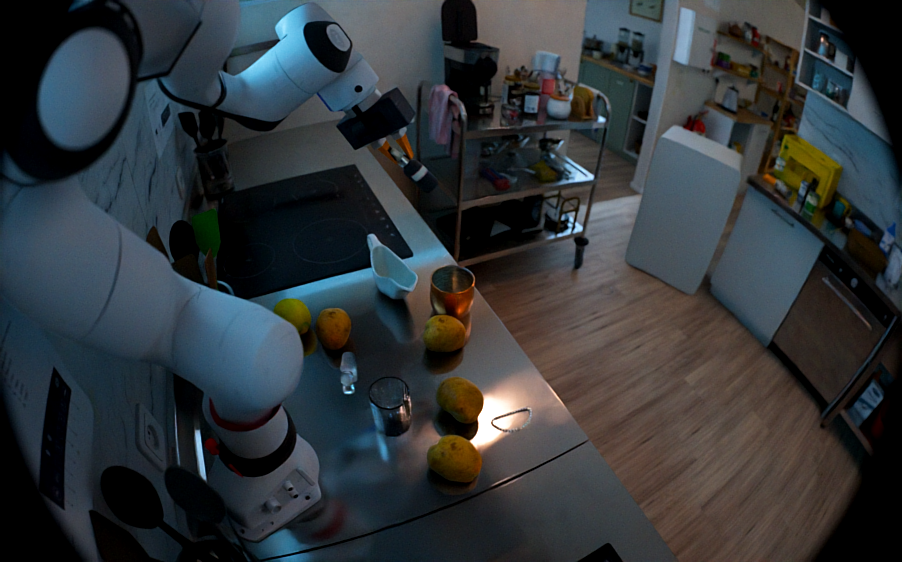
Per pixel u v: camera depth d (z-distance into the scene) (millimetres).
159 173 864
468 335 902
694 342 2043
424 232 1191
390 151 691
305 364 819
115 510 262
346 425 718
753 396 1731
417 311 952
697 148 1929
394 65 1901
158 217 818
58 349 292
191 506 324
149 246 299
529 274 2441
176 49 248
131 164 647
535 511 602
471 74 1873
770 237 1797
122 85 162
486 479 649
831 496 1157
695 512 1298
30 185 163
